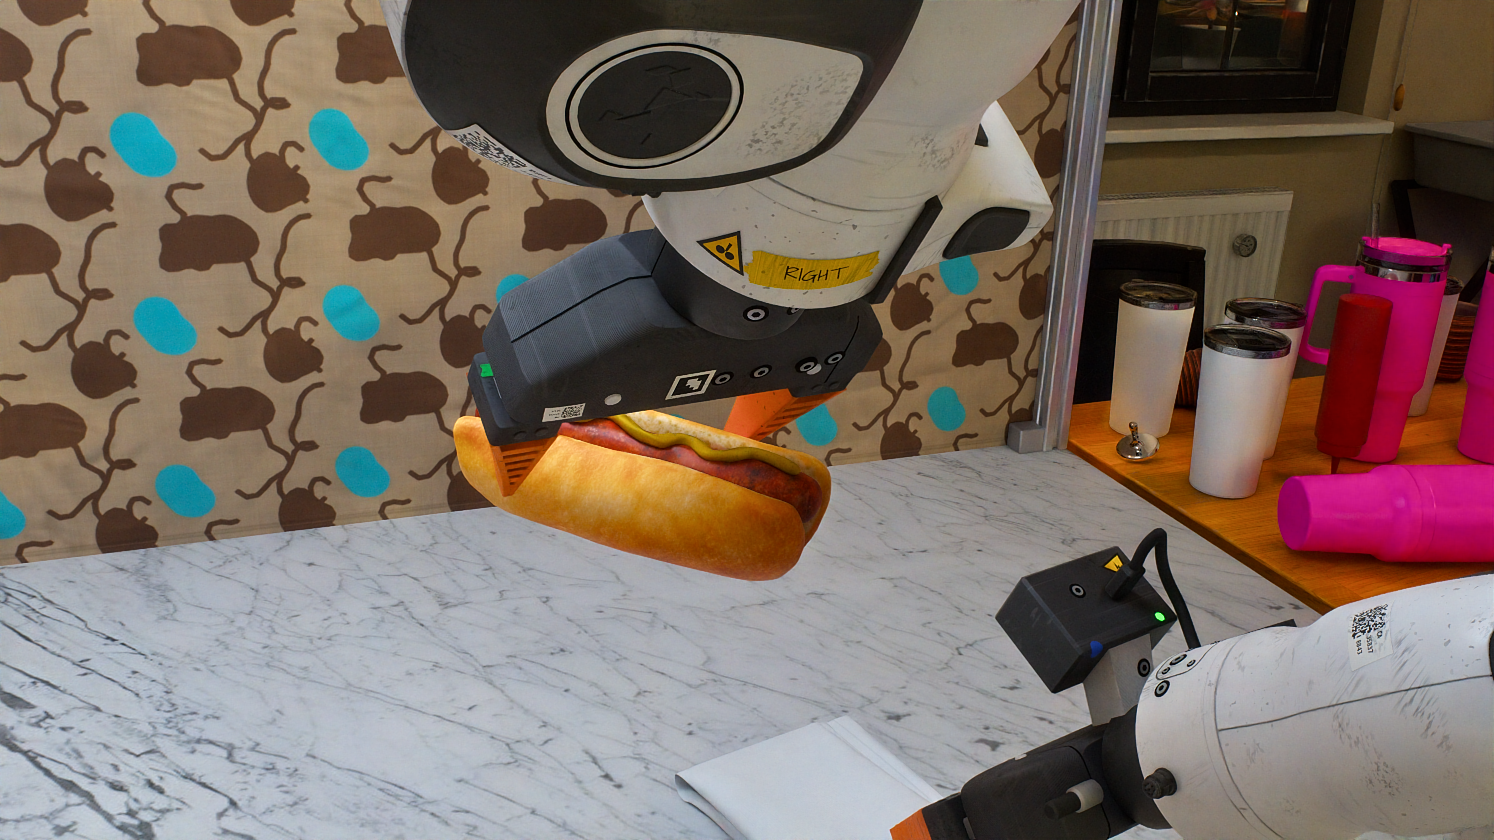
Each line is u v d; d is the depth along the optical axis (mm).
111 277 1128
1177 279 2222
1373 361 1496
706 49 276
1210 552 1280
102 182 1101
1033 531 1310
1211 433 1489
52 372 1137
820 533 1290
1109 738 619
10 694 994
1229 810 544
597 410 461
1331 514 1325
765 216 374
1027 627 632
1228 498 1507
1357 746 488
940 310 1424
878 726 994
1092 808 610
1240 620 1160
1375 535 1331
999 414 1497
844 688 1040
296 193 1157
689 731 980
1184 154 3288
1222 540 1420
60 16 1051
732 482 532
